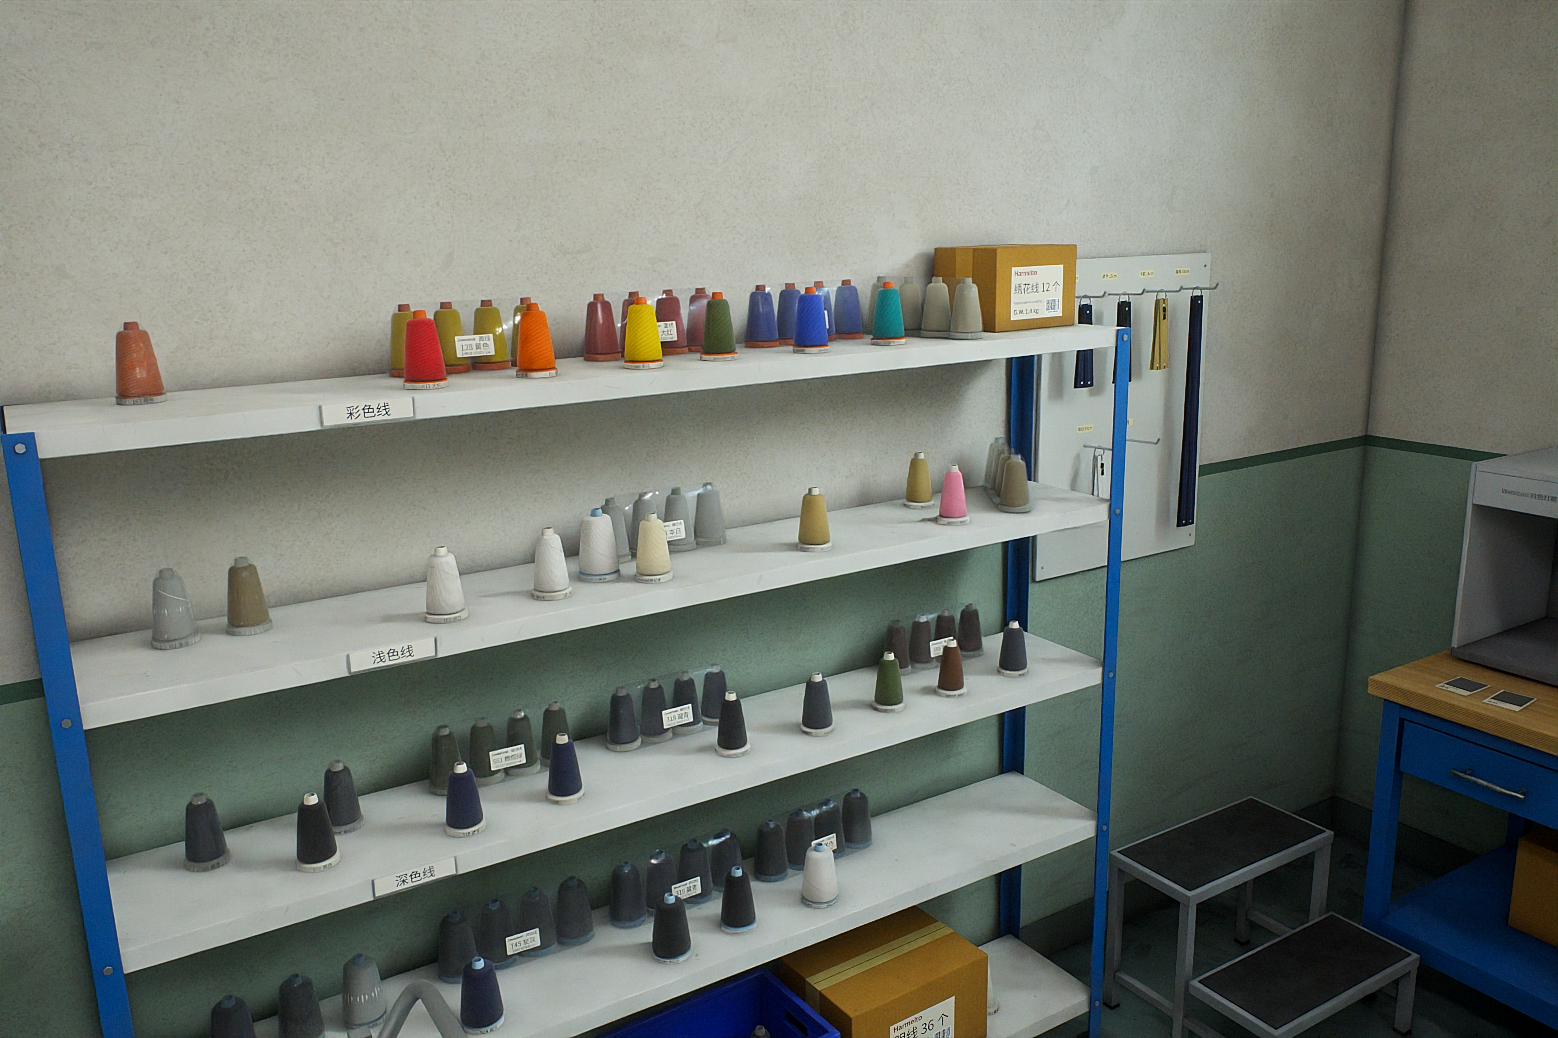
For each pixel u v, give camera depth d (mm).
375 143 1913
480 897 2251
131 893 1788
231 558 1914
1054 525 2425
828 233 2381
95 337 1762
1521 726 2484
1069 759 3033
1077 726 3026
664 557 2028
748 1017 2594
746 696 2482
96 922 1615
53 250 1715
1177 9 2757
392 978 2163
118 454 1805
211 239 1817
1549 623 2984
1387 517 3423
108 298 1761
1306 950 2776
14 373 1718
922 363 2176
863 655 2624
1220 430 3104
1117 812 3169
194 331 1828
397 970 2191
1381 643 3493
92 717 1573
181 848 1915
